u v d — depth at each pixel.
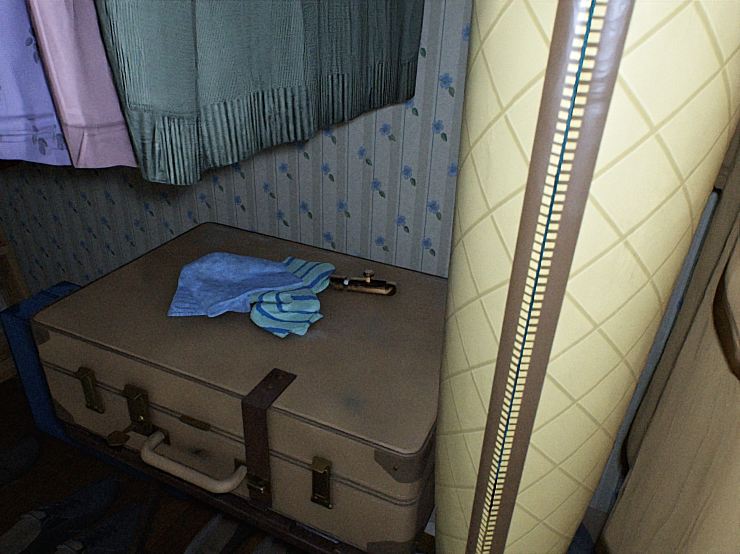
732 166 0.520
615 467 1.011
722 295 0.369
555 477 0.347
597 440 0.344
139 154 0.409
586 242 0.267
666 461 0.469
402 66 0.743
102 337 0.734
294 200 1.076
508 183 0.275
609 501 1.047
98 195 1.320
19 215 1.492
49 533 1.170
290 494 0.683
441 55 0.843
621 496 0.554
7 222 1.530
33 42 0.428
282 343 0.736
